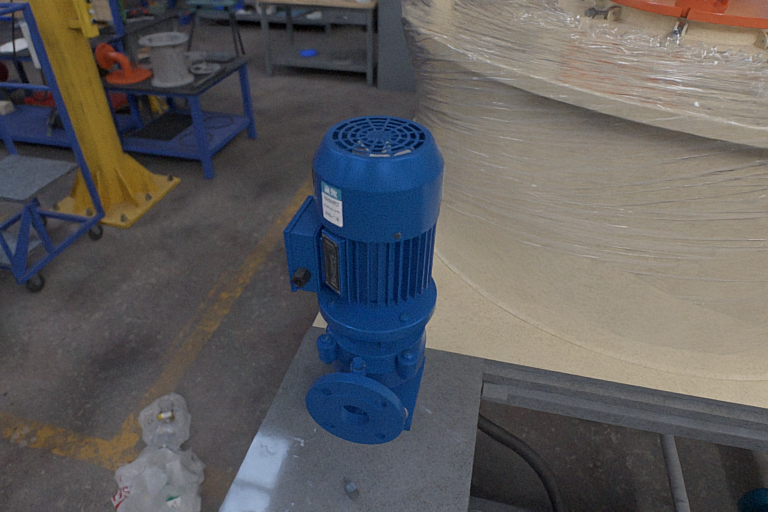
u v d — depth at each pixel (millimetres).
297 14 6773
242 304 2455
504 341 1086
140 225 2980
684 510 1099
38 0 2379
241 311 2416
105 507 1643
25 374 2075
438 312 1154
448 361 1038
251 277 2619
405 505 796
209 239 2880
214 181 3418
